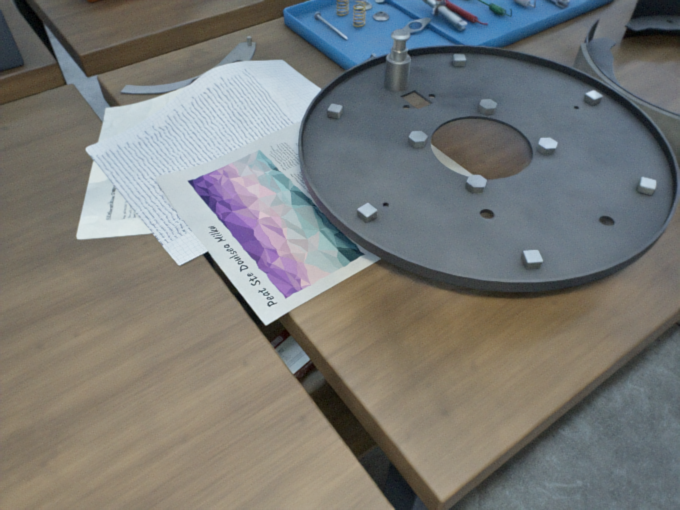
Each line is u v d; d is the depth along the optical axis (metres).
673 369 1.456
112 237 0.553
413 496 0.534
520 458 1.298
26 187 0.598
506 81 0.601
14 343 0.474
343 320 0.493
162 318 0.492
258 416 0.434
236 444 0.420
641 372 1.449
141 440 0.421
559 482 1.265
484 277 0.426
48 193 0.593
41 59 0.762
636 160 0.518
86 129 0.664
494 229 0.459
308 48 0.791
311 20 0.838
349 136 0.535
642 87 0.738
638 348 0.498
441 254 0.440
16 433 0.423
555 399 0.447
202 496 0.395
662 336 1.521
